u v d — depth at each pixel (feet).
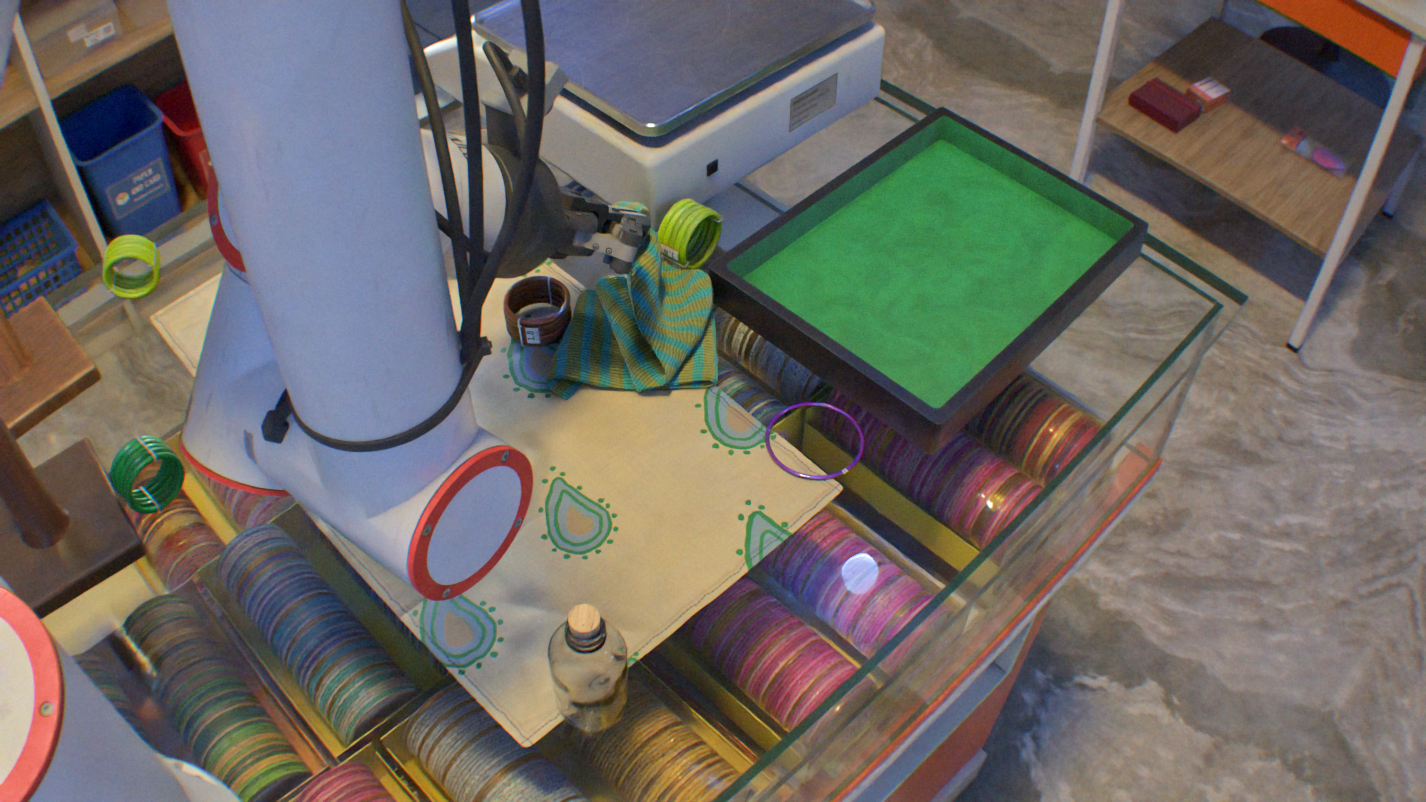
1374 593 5.675
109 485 2.361
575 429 2.519
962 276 2.789
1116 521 3.235
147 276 2.842
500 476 1.747
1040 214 2.939
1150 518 6.089
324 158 1.219
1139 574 5.856
